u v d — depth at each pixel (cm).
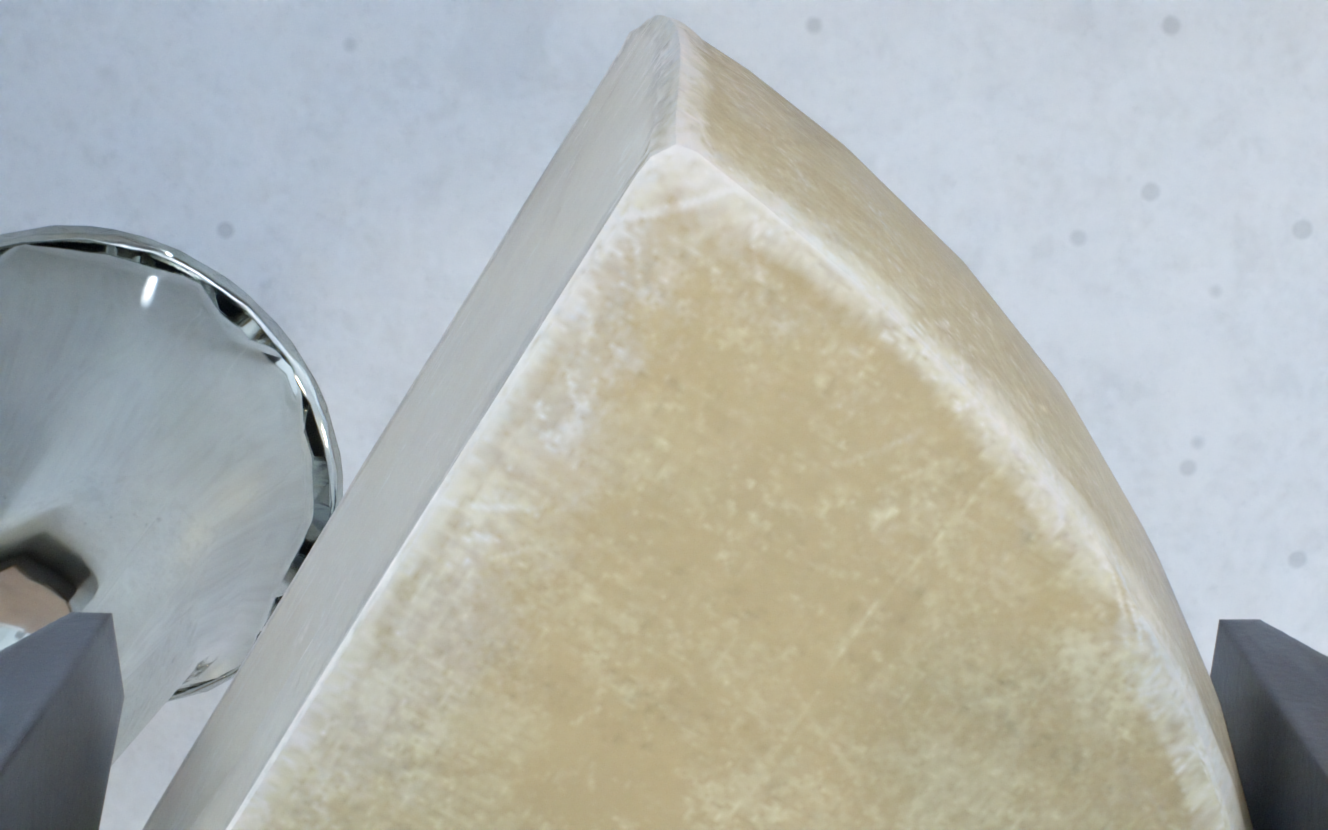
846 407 10.0
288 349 29.7
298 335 29.8
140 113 28.8
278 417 29.5
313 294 29.5
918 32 27.9
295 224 29.2
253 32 28.4
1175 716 10.6
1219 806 10.8
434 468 10.5
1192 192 28.5
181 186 29.1
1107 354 29.3
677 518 10.1
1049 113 28.2
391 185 29.0
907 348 9.9
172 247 29.4
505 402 9.9
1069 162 28.4
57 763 11.8
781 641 10.4
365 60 28.4
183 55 28.5
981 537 10.2
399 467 11.5
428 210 29.1
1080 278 28.9
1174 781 10.7
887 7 27.8
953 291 10.6
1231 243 28.7
